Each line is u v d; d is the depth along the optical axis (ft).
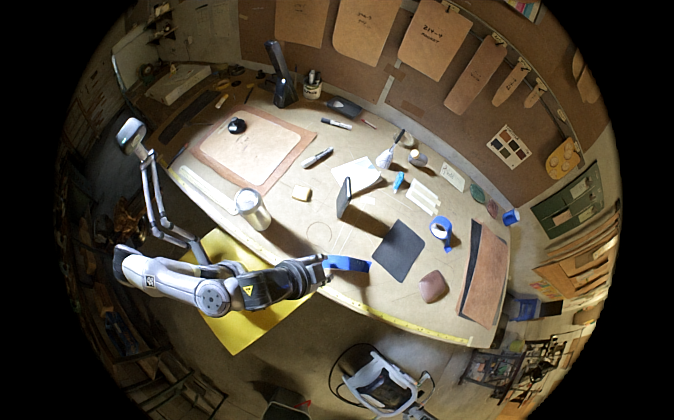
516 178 1.917
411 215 1.965
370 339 3.681
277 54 1.497
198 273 1.001
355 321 3.845
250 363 2.867
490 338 1.411
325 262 1.417
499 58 0.868
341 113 2.426
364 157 2.098
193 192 1.597
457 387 2.903
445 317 1.523
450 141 2.302
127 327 1.406
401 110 2.360
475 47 1.039
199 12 1.444
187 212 4.075
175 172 1.632
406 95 2.117
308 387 2.840
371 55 1.717
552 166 1.146
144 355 1.060
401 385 2.409
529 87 0.883
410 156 2.155
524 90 0.971
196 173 1.691
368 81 2.216
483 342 1.385
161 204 1.028
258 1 1.379
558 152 0.952
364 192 1.972
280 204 1.746
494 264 1.877
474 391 2.658
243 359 2.873
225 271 1.358
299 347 3.340
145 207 2.962
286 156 1.976
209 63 2.802
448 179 2.334
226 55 2.624
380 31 1.387
